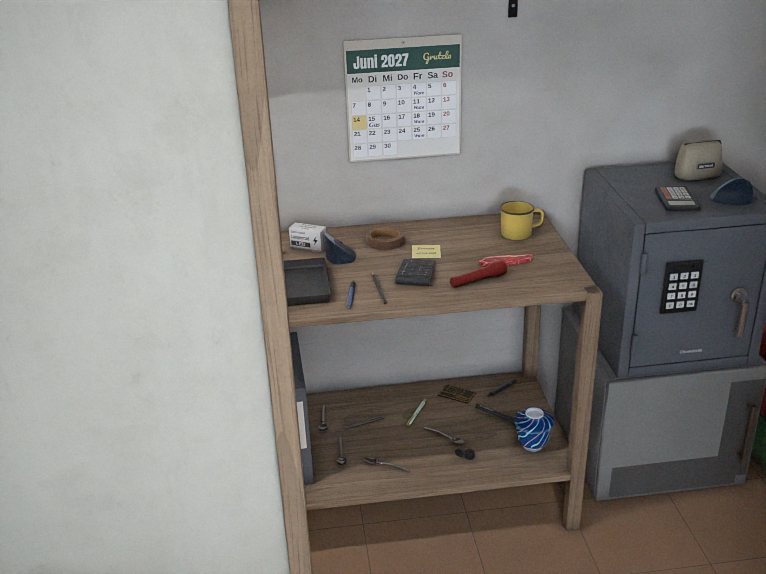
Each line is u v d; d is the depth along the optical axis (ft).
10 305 2.648
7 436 2.859
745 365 8.168
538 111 8.163
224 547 3.195
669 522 8.373
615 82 8.130
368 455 8.325
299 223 7.975
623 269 7.649
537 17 7.759
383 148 8.115
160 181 2.531
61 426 2.868
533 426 8.110
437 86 7.911
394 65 7.773
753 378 8.178
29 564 3.115
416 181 8.328
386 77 7.813
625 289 7.644
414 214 8.483
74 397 2.824
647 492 8.670
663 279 7.612
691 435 8.402
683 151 7.992
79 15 2.296
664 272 7.580
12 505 2.988
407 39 7.684
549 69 7.992
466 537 8.279
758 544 8.099
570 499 8.133
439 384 9.290
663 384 8.073
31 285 2.627
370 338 9.063
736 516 8.416
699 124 8.435
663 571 7.853
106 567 3.167
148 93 2.411
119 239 2.596
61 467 2.942
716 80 8.250
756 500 8.596
